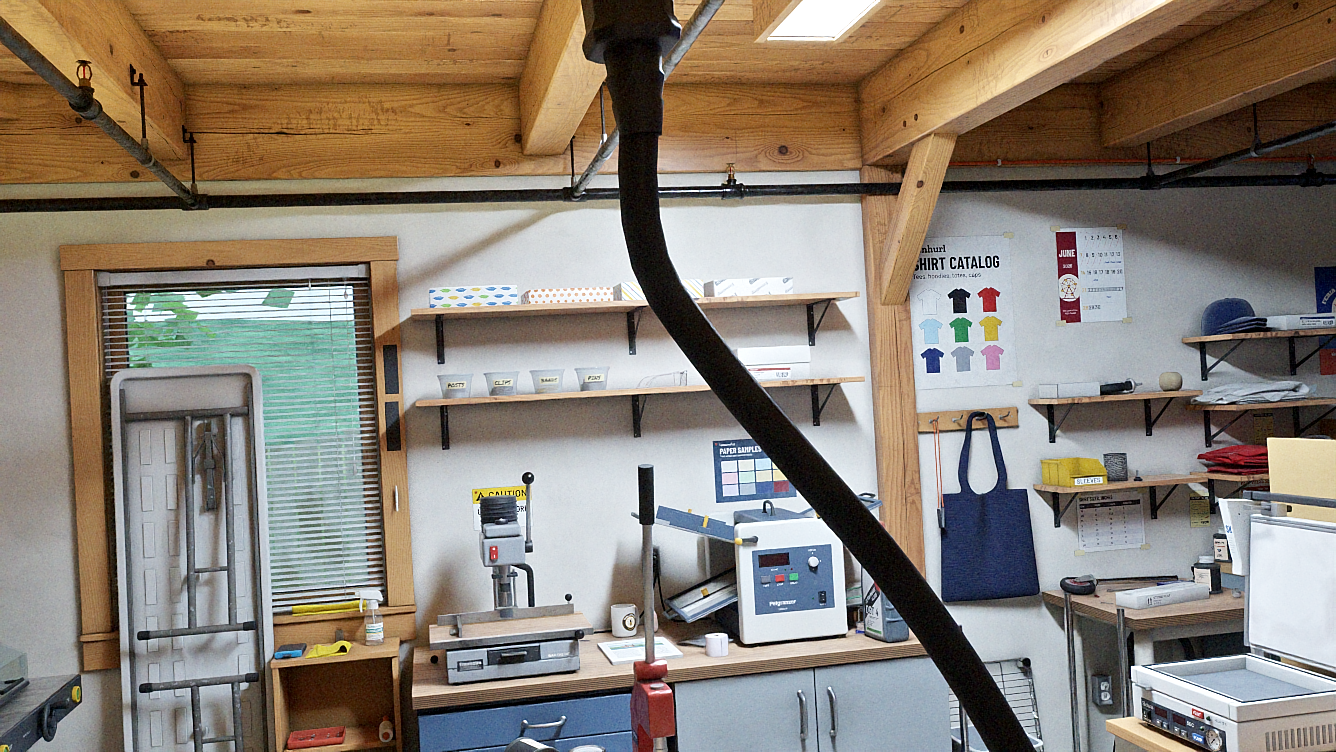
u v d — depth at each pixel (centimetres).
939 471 430.0
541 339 401.2
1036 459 438.1
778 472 417.3
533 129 361.8
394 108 389.9
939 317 431.1
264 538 375.4
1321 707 225.8
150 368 377.2
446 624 355.3
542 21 320.8
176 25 320.0
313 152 384.3
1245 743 222.2
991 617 432.9
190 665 370.5
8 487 366.1
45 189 370.2
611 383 405.8
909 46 378.1
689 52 372.5
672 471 409.5
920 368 429.1
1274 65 352.5
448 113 393.5
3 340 366.7
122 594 365.8
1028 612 436.0
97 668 368.4
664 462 409.0
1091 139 442.4
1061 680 438.2
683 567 409.6
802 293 392.5
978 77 333.7
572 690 330.8
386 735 362.7
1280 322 433.0
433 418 393.2
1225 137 454.2
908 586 24.8
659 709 213.0
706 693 339.7
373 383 396.7
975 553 427.1
